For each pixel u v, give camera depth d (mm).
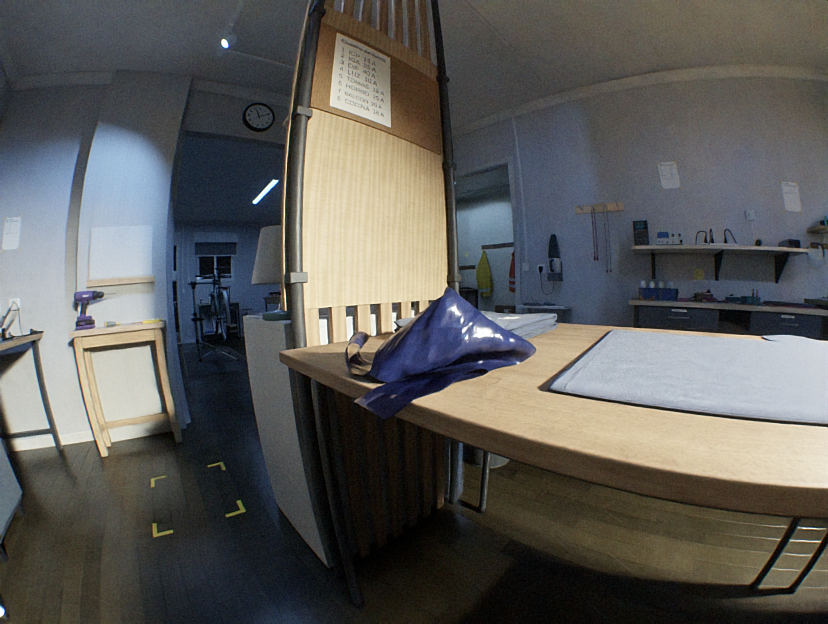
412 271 876
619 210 1820
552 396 262
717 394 184
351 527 778
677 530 631
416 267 887
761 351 278
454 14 1183
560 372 336
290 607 547
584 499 967
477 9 1124
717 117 1080
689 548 530
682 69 1104
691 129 1267
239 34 1116
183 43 1003
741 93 855
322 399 514
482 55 1569
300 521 807
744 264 1184
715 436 132
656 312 1313
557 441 178
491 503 1049
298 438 663
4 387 666
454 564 748
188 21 847
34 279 861
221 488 1068
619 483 140
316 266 659
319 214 653
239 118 1764
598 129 1805
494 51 1510
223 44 1040
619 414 202
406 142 828
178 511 843
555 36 1249
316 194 642
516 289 2556
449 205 955
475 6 1100
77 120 867
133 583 427
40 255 879
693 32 733
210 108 1581
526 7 1046
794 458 71
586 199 2007
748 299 937
